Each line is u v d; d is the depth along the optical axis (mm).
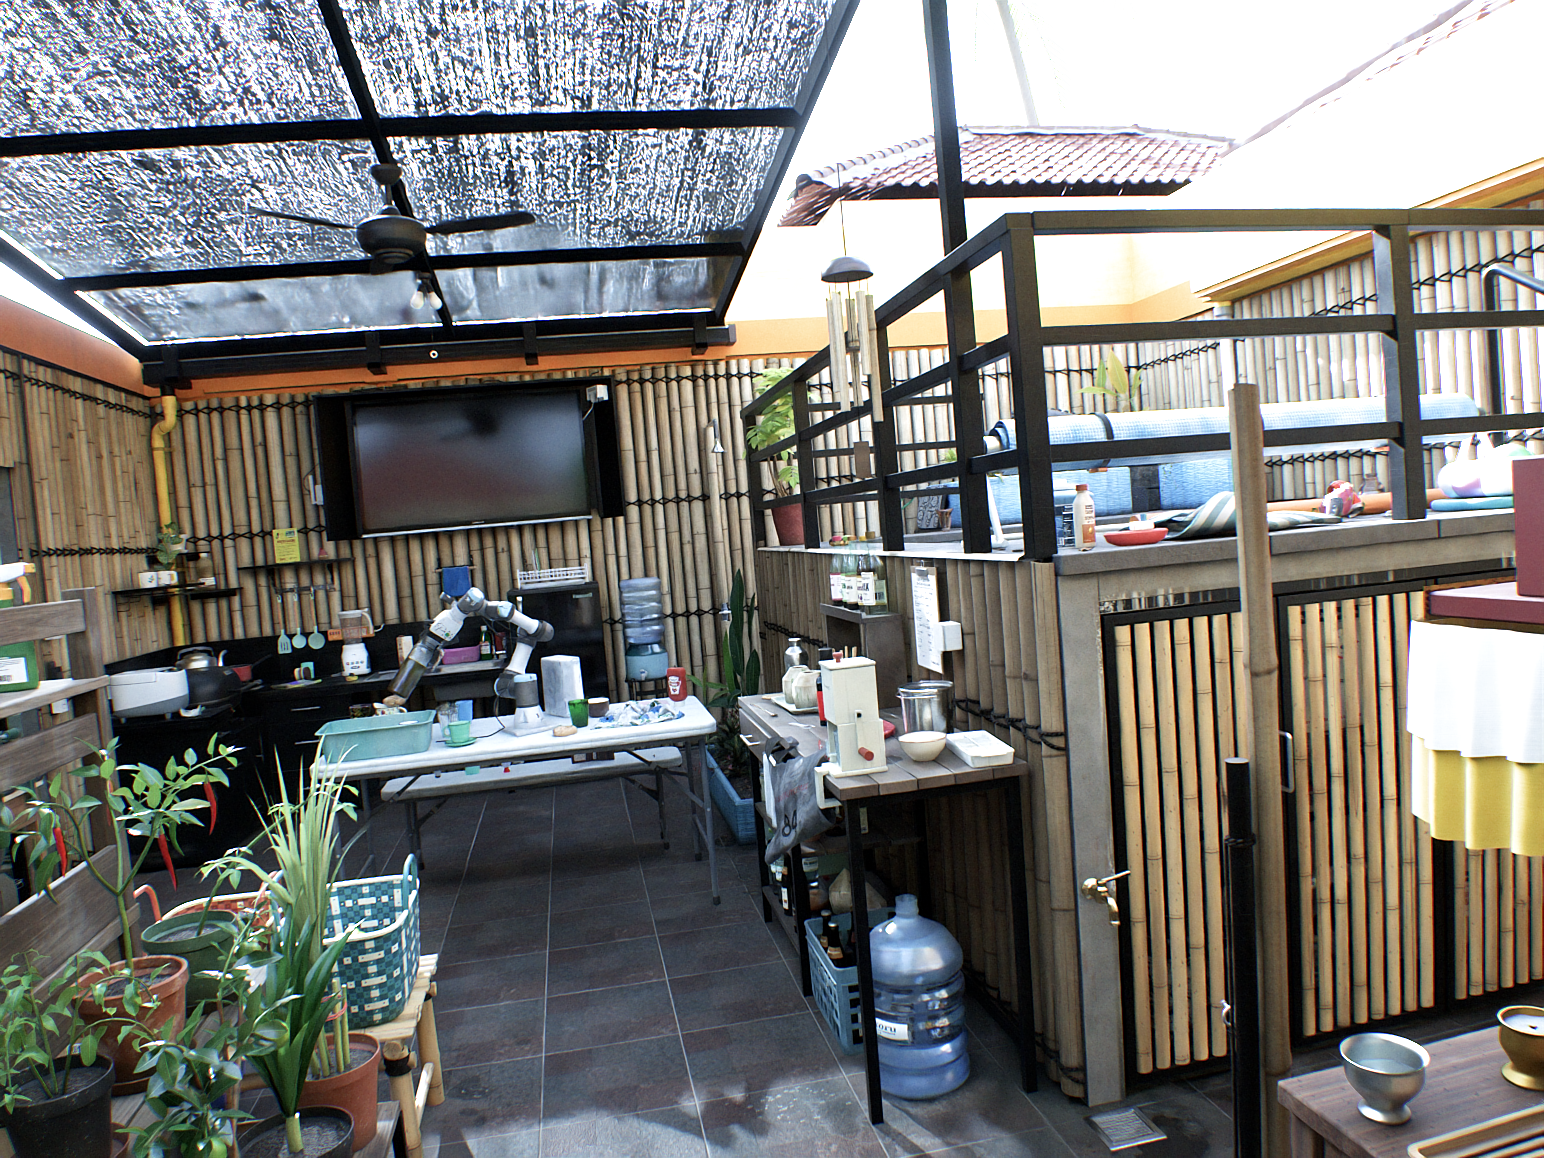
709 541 7121
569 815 5676
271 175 4422
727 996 3298
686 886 4375
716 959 3596
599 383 6786
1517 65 4353
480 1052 3045
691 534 7112
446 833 5504
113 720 5295
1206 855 2533
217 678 5614
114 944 1919
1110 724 2463
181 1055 1294
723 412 7085
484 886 4582
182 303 5724
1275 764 1255
